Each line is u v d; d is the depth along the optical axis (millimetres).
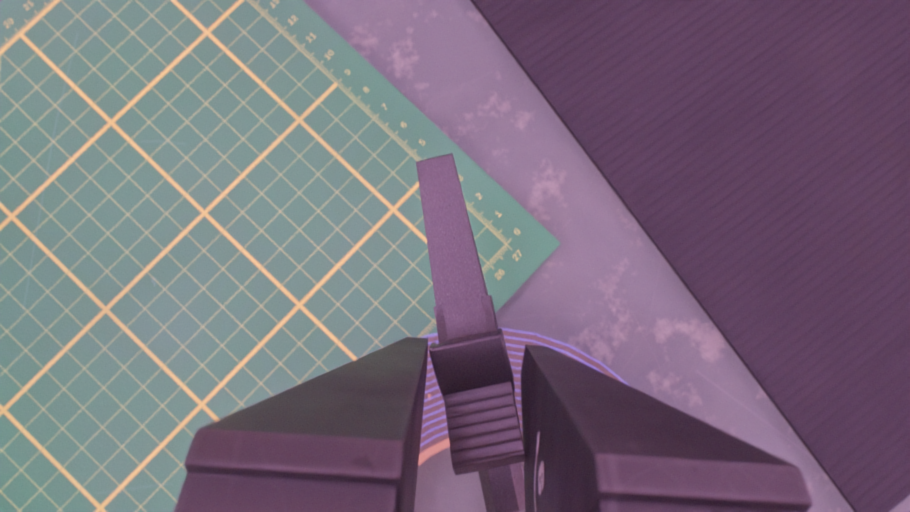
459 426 167
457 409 169
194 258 280
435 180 192
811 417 283
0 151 281
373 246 283
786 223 291
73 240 279
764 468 91
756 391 287
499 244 286
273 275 280
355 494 87
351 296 281
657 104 294
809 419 282
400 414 104
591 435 99
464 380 170
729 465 91
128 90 286
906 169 296
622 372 286
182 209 282
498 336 167
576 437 104
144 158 283
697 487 88
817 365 285
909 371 286
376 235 284
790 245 290
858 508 279
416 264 283
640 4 299
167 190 282
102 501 268
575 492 102
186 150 285
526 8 297
